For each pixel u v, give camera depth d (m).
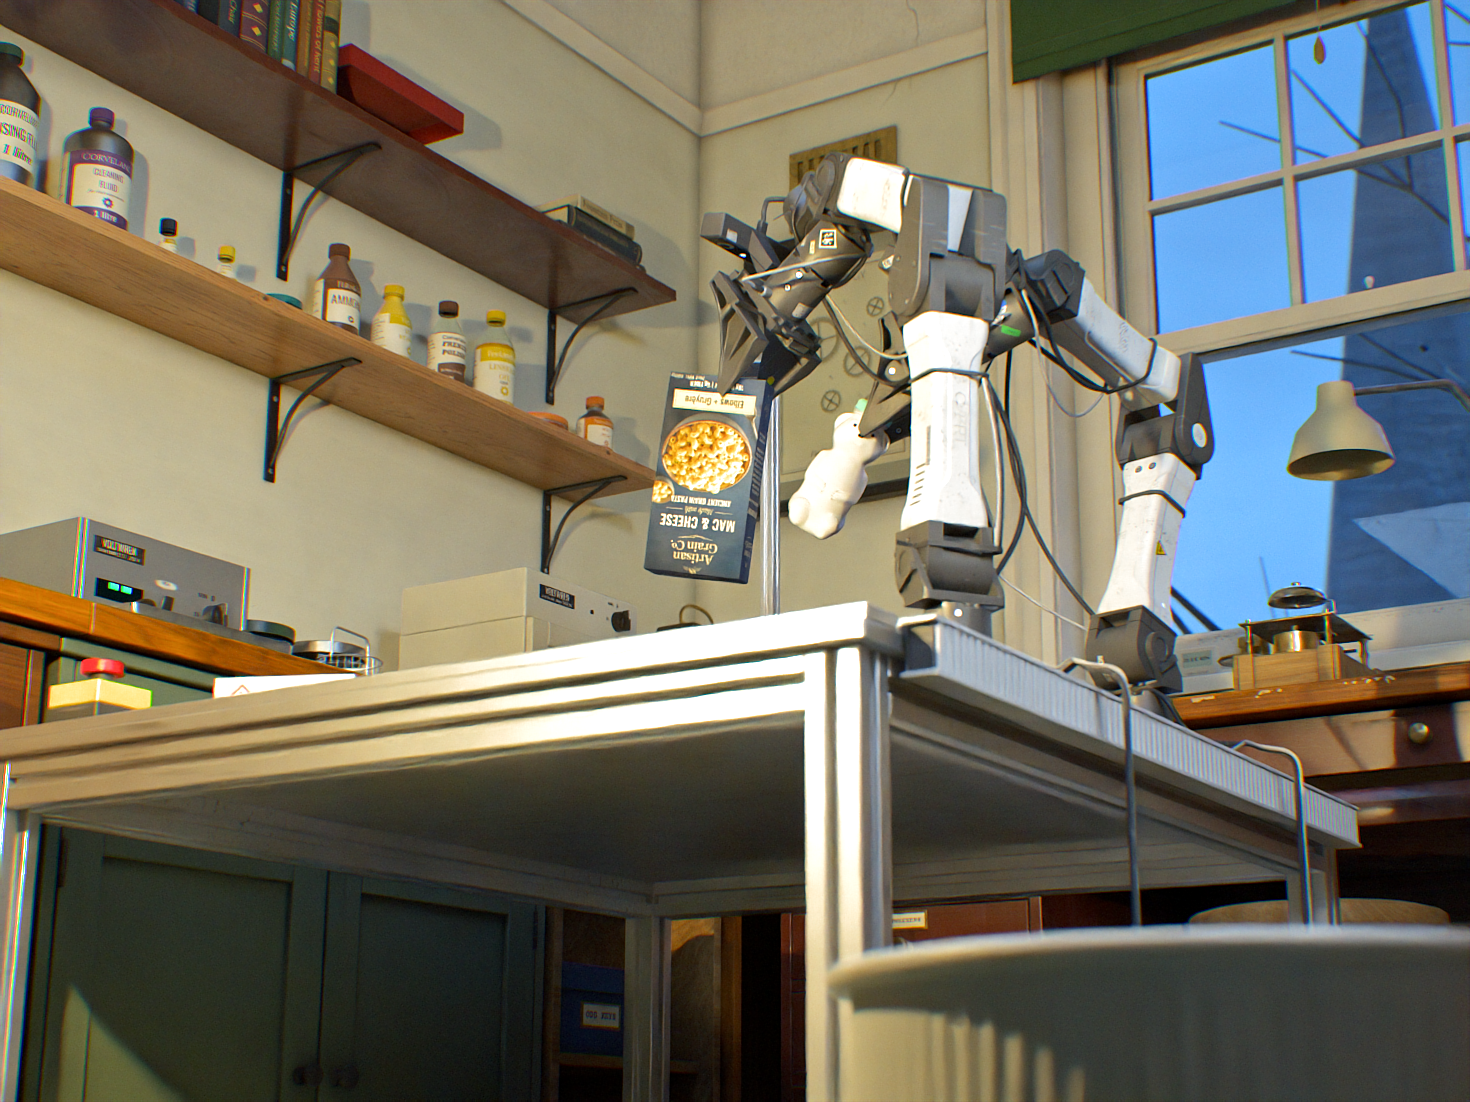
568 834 2.440
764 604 2.866
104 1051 2.220
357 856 2.375
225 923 2.384
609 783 2.110
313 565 3.300
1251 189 3.949
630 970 2.842
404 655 3.242
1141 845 2.503
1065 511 3.829
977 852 2.567
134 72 3.060
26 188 2.674
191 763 1.878
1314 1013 0.774
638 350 4.138
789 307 2.233
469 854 2.539
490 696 1.701
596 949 3.286
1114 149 4.090
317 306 3.217
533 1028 2.796
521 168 3.901
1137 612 2.235
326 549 3.330
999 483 1.928
